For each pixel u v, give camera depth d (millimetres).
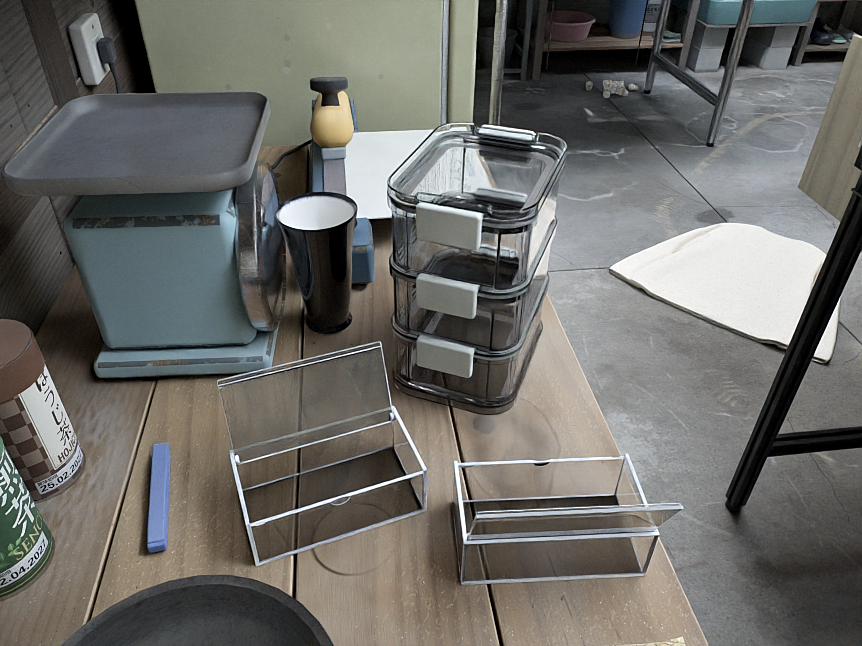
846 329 2139
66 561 563
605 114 3588
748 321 2133
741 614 1380
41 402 570
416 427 686
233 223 651
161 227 640
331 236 713
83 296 863
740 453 1722
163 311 696
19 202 796
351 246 753
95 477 633
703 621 1367
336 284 761
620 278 2349
